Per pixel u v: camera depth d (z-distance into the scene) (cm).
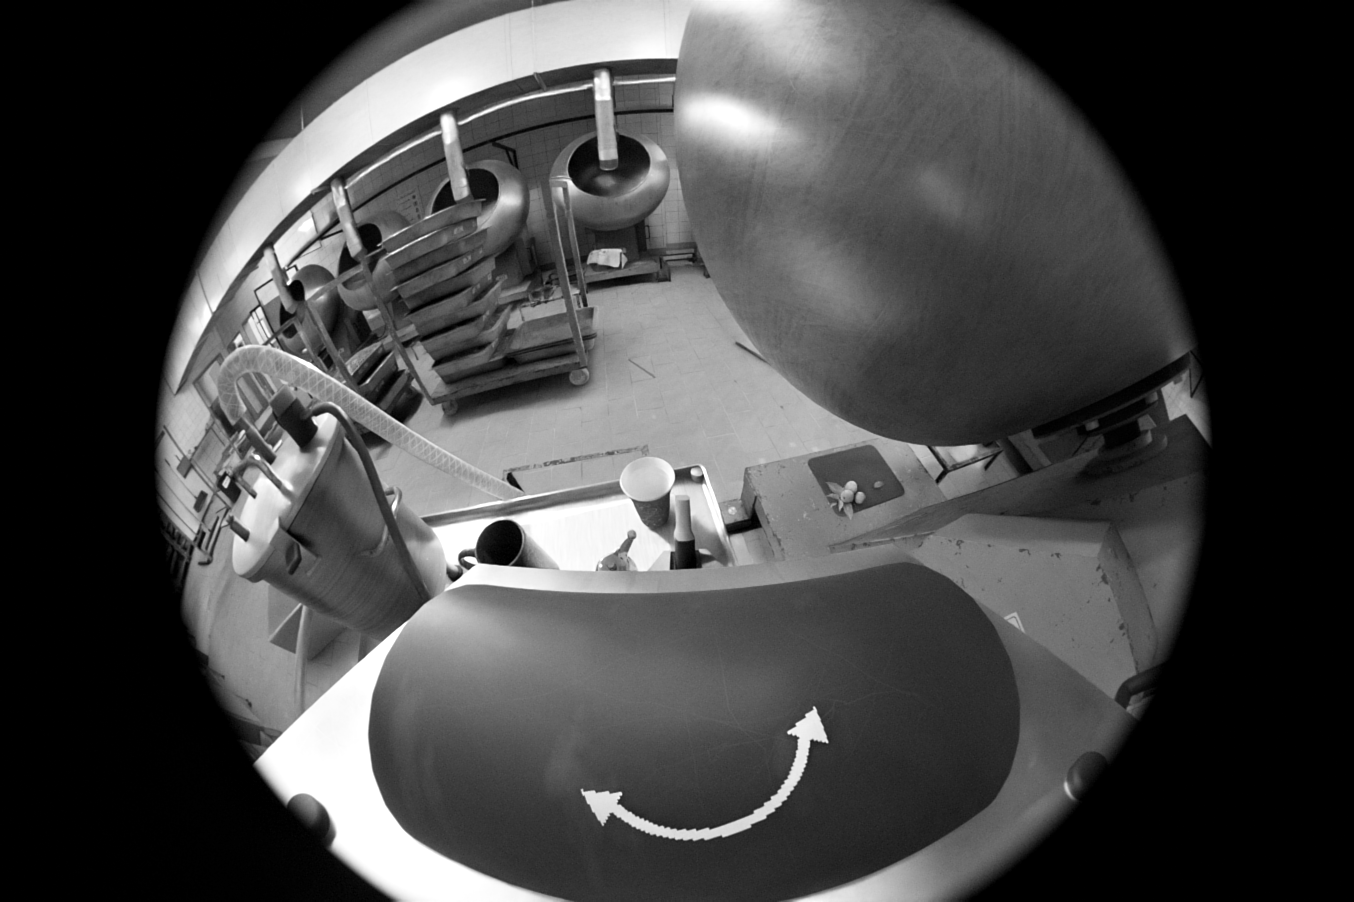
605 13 65.3
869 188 12.4
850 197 13.9
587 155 225.8
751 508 109.9
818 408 163.9
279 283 111.0
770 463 112.4
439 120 112.2
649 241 382.8
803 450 143.9
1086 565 11.4
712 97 14.1
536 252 374.2
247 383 219.1
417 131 109.4
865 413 37.6
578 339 155.5
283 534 11.6
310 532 15.7
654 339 218.5
